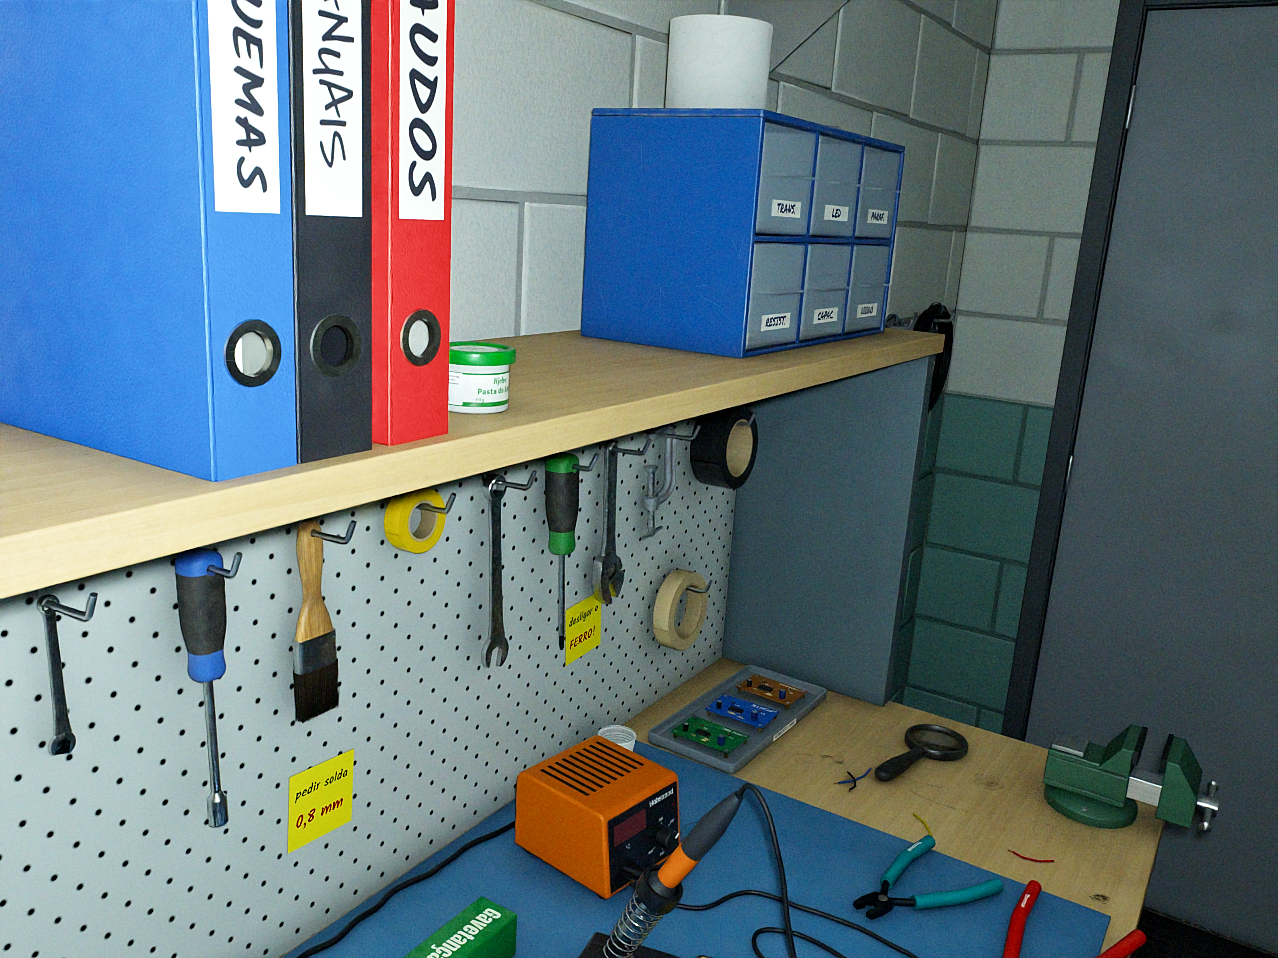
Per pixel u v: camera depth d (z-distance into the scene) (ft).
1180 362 7.608
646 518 4.590
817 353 3.717
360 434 1.873
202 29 1.476
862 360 3.854
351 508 3.088
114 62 1.569
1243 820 7.928
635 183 3.544
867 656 5.084
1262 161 7.124
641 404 2.582
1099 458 8.022
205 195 1.528
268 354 1.682
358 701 3.264
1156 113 7.410
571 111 3.772
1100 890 3.764
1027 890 3.644
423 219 1.908
